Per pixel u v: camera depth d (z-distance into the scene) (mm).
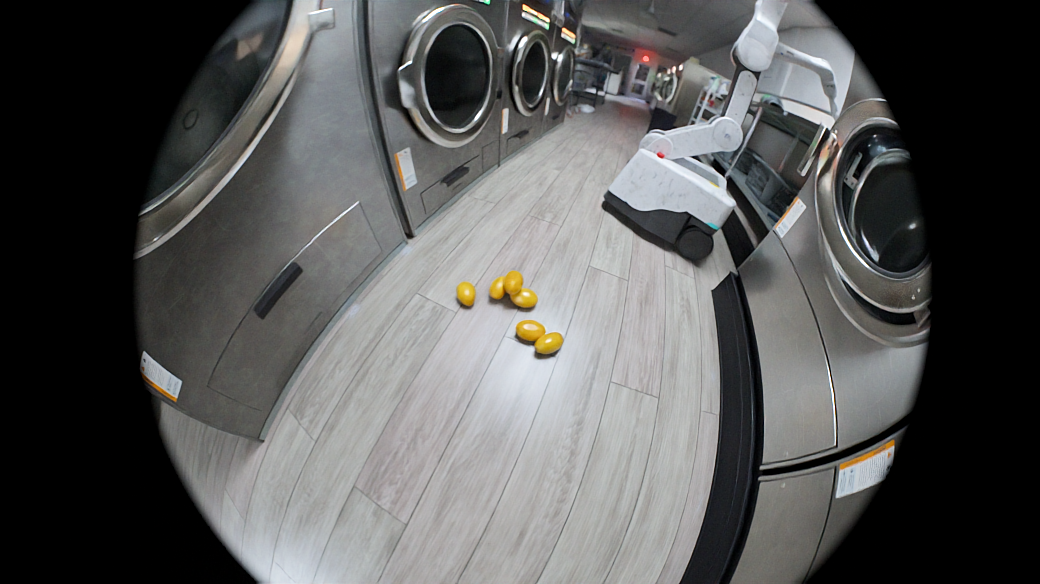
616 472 472
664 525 365
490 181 1248
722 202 733
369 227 649
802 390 287
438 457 460
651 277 911
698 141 745
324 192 443
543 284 826
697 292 893
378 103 460
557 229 1028
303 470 328
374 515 325
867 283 133
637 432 540
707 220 818
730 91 547
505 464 473
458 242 914
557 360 659
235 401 239
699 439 520
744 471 343
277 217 332
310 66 212
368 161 538
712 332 769
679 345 723
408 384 561
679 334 751
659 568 274
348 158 468
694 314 815
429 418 517
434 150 789
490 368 623
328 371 530
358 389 522
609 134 2316
